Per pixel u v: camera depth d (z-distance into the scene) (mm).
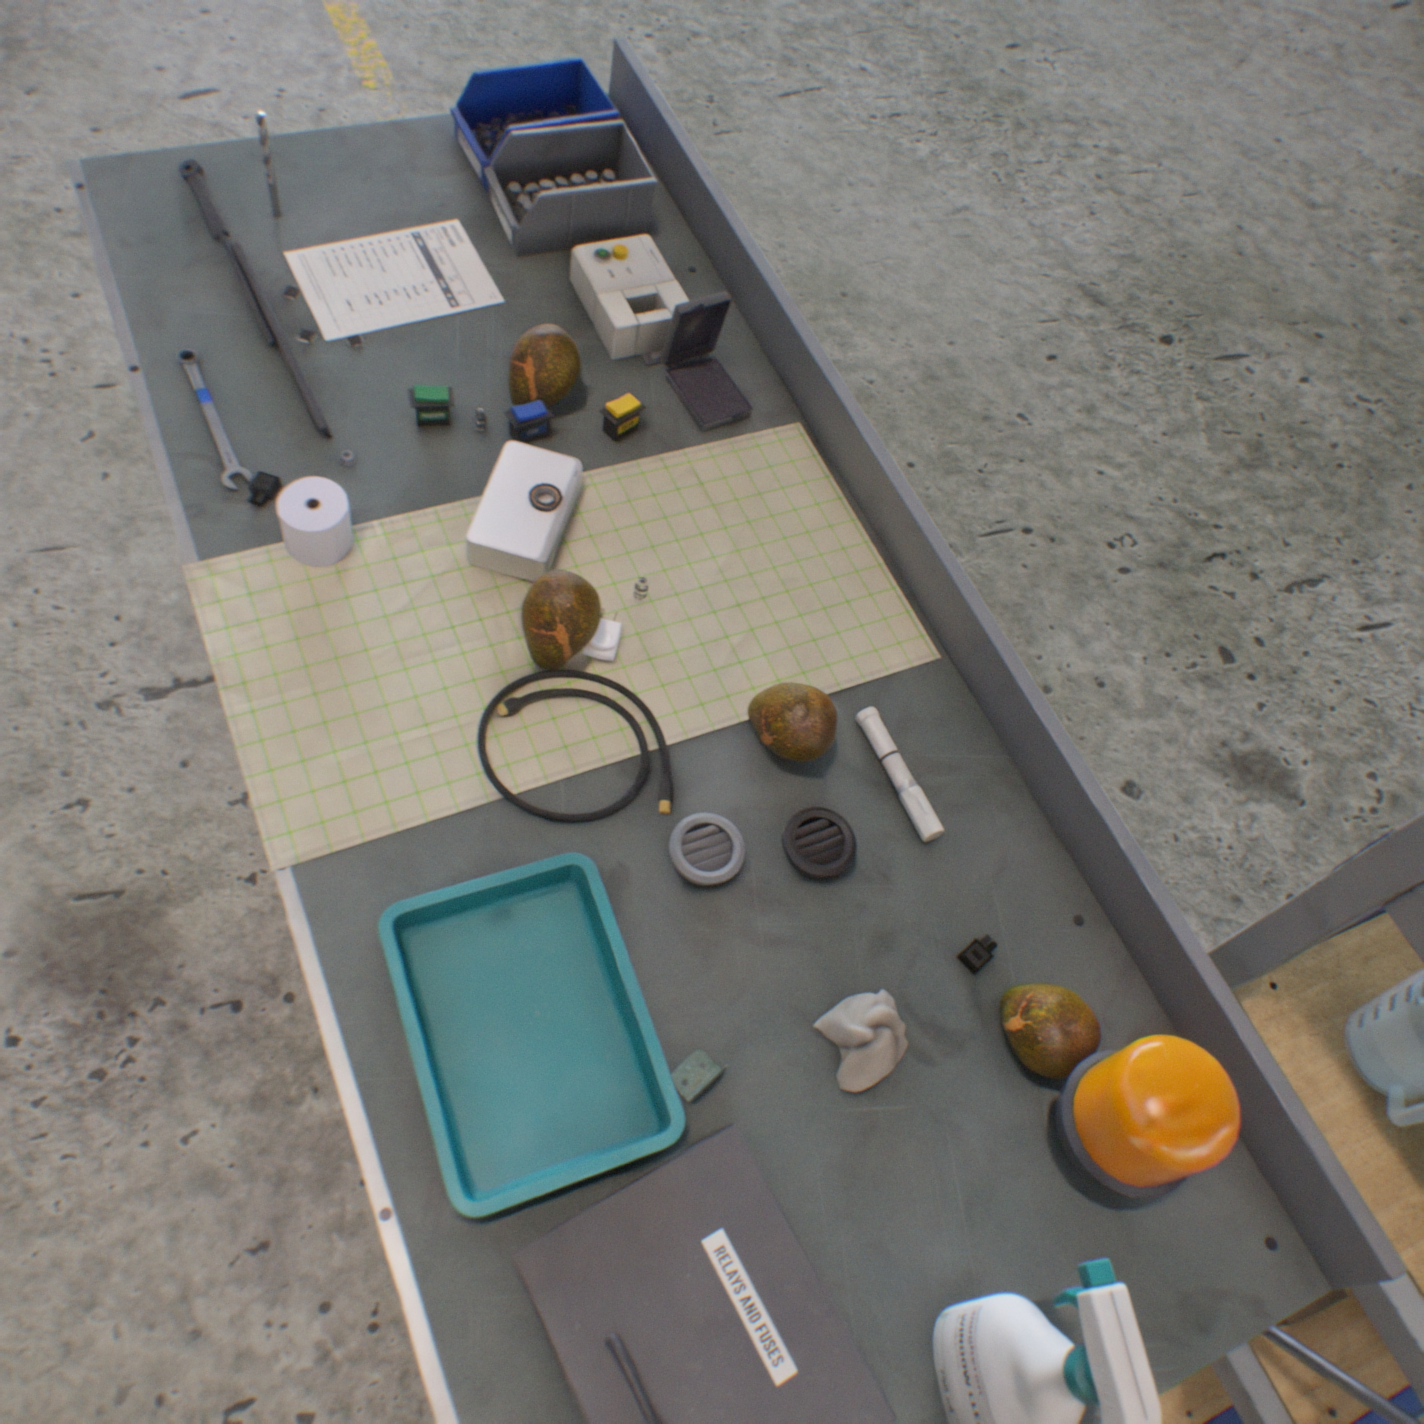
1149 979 1111
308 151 1510
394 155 1531
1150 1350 958
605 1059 1001
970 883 1141
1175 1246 1001
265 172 1479
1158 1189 934
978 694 1238
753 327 1464
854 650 1254
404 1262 906
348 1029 985
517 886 1045
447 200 1505
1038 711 1155
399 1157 942
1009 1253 978
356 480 1265
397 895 1047
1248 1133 1044
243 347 1332
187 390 1290
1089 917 1142
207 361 1314
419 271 1433
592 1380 870
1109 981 1112
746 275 1443
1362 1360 1364
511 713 1147
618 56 1599
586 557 1260
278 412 1294
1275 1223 1024
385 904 1042
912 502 1265
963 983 1089
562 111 1608
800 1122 1004
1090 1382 727
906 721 1221
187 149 1477
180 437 1257
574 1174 923
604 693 1181
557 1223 936
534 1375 883
